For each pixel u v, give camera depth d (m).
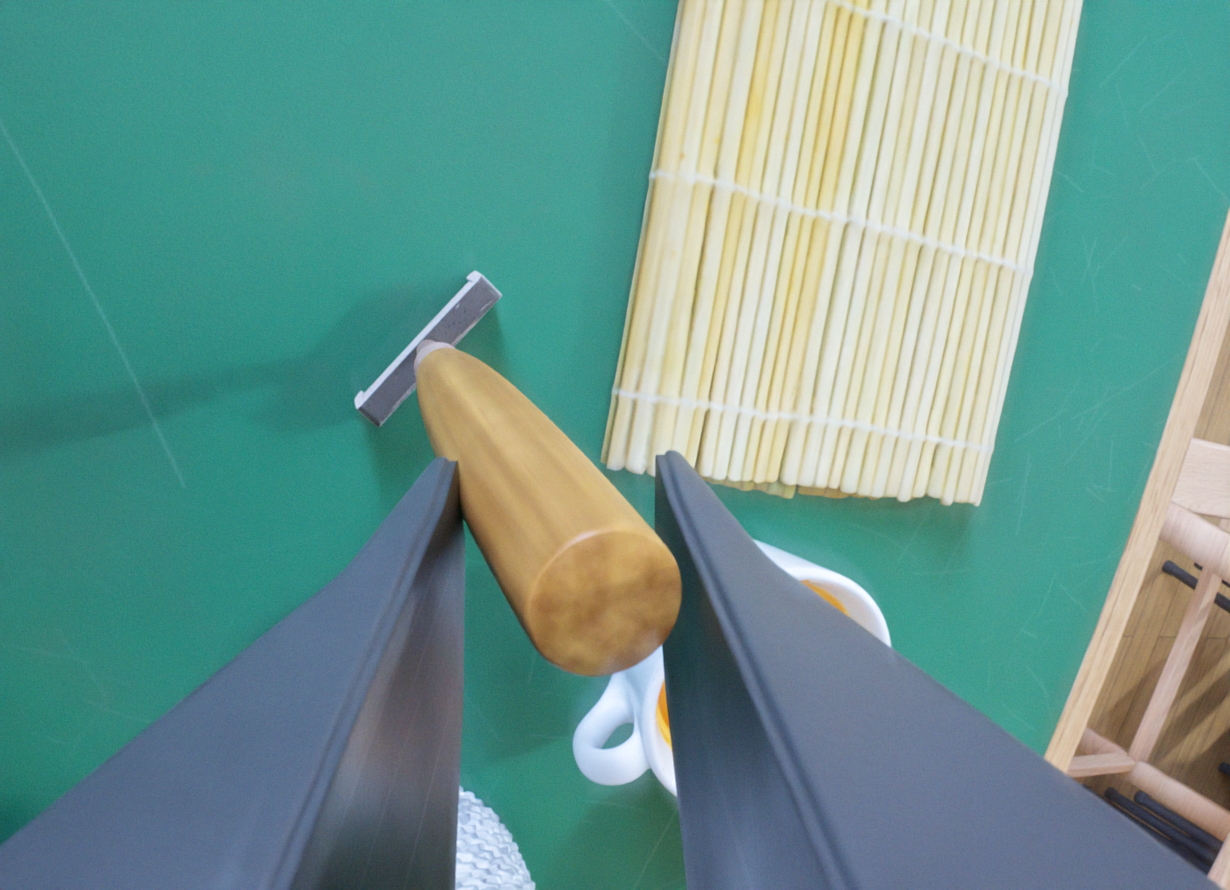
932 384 0.241
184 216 0.179
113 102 0.168
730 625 0.070
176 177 0.177
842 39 0.206
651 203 0.206
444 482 0.097
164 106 0.172
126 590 0.198
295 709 0.059
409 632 0.075
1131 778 1.209
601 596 0.077
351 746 0.057
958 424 0.247
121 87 0.168
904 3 0.209
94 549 0.193
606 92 0.200
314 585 0.213
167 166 0.175
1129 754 1.219
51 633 0.195
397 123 0.188
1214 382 1.295
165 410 0.190
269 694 0.060
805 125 0.210
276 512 0.205
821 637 0.067
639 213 0.212
